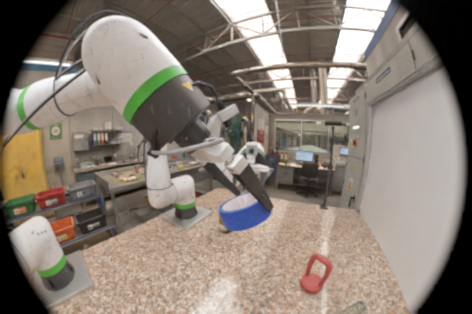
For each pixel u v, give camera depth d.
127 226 1.675
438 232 0.140
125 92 0.115
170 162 3.016
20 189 0.900
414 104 0.277
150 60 0.113
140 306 0.270
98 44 0.081
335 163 3.302
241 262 0.515
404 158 0.376
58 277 0.190
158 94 0.126
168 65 0.127
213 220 0.846
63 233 0.792
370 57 1.122
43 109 0.139
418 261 0.181
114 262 0.412
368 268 0.359
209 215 0.905
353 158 1.372
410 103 0.301
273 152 4.404
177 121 0.142
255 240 0.658
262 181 0.357
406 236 0.285
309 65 2.169
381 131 0.586
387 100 0.481
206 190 3.899
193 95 0.149
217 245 0.620
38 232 0.176
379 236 0.482
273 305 0.316
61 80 0.146
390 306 0.170
